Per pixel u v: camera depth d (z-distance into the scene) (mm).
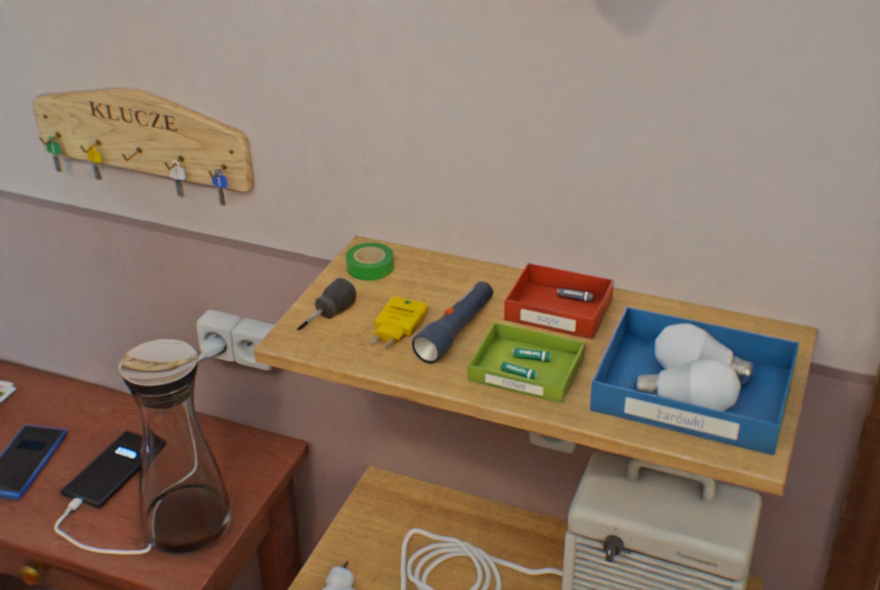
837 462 1413
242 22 1410
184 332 1758
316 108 1435
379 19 1332
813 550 1501
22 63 1590
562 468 1599
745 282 1328
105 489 1681
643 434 1171
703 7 1178
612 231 1361
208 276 1672
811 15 1142
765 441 1136
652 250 1353
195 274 1680
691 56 1210
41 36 1550
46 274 1811
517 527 1639
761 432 1132
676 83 1232
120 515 1649
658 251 1351
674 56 1217
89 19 1502
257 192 1548
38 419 1833
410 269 1442
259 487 1690
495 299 1382
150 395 1439
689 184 1289
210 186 1576
